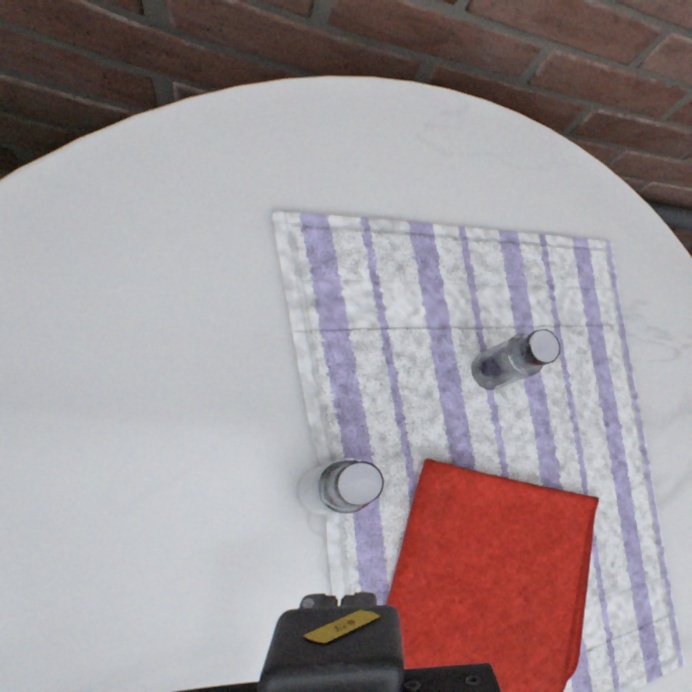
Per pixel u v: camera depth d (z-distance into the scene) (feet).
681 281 2.241
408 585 1.470
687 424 2.157
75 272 1.257
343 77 1.616
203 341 1.351
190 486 1.301
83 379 1.237
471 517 1.596
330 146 1.569
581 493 1.837
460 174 1.771
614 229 2.085
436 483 1.537
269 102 1.503
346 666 0.392
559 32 2.163
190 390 1.325
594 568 1.826
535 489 1.696
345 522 1.446
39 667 1.167
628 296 2.080
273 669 0.378
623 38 2.250
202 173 1.400
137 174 1.336
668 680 1.947
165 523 1.271
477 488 1.609
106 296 1.274
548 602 1.691
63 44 2.072
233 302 1.394
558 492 1.741
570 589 1.738
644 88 2.573
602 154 3.077
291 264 1.461
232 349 1.379
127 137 1.340
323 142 1.561
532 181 1.914
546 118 2.687
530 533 1.688
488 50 2.208
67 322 1.239
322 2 1.921
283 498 1.394
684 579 2.045
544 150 1.959
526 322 1.811
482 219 1.791
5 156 2.609
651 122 2.855
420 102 1.731
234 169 1.437
